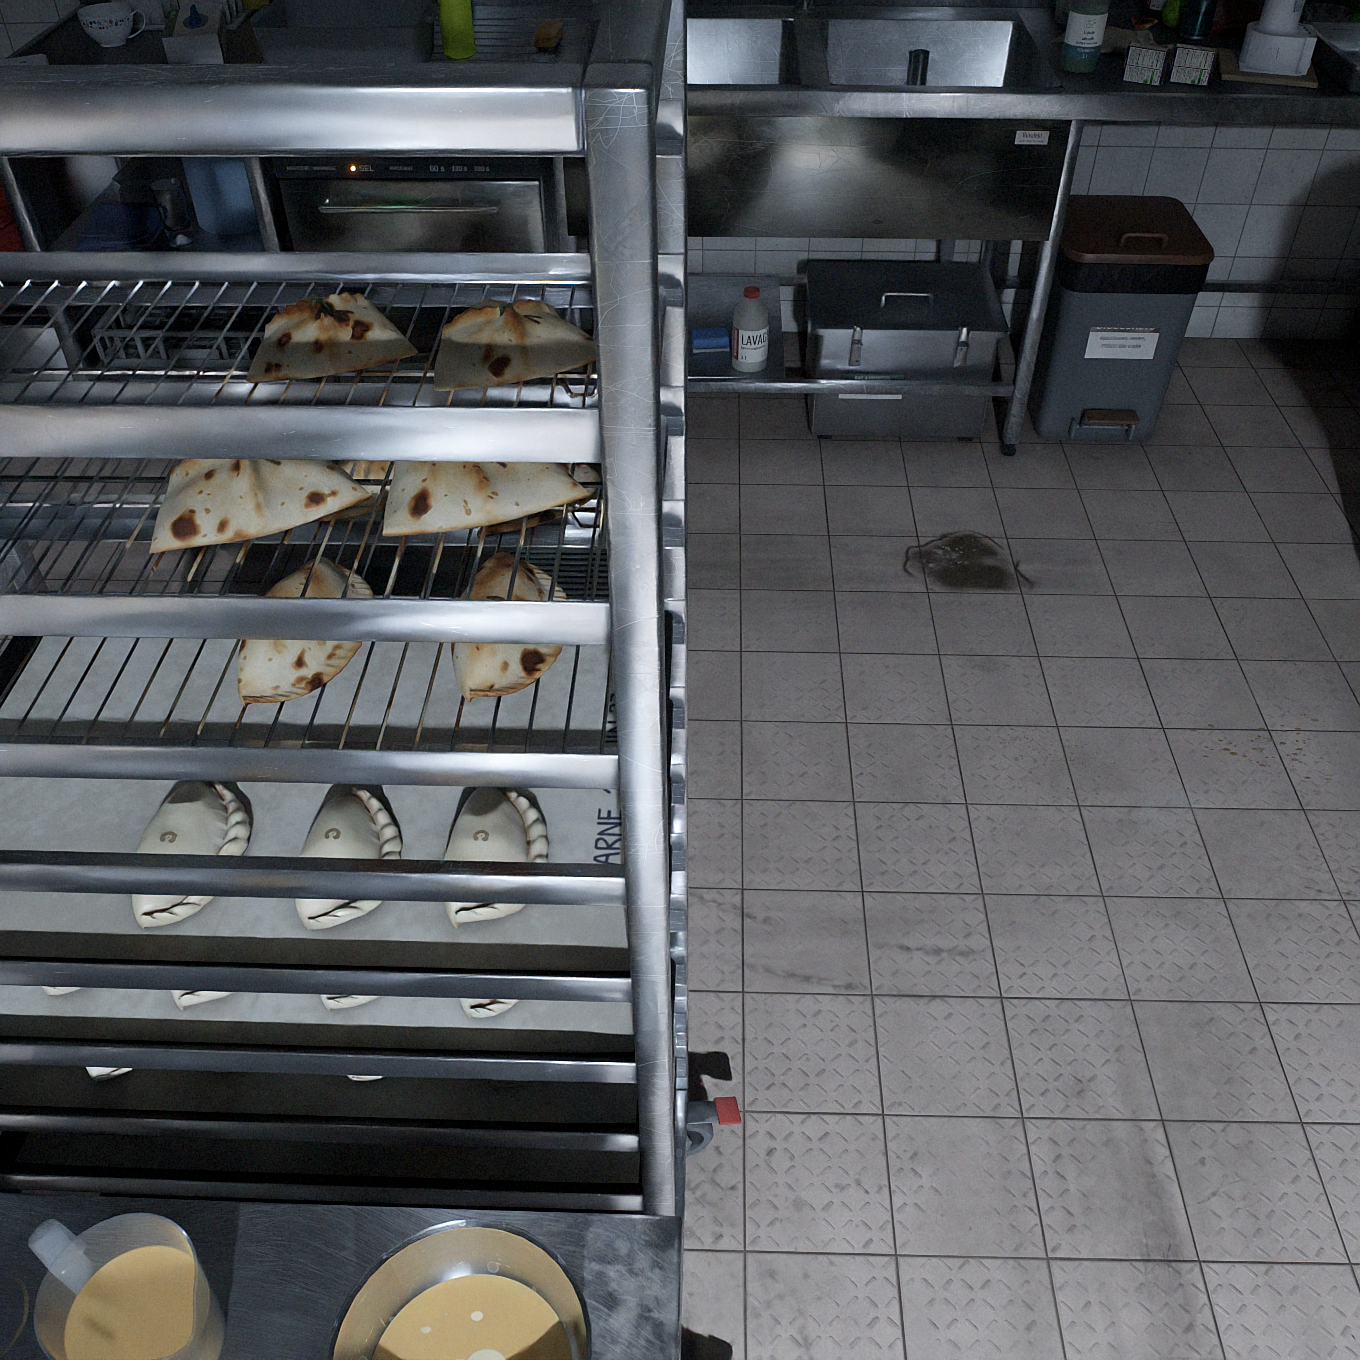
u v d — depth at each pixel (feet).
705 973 6.814
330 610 2.066
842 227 9.255
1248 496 10.144
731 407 11.187
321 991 2.846
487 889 2.567
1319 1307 5.500
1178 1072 6.358
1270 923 7.035
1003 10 10.090
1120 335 10.028
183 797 3.138
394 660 3.673
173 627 2.102
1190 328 12.075
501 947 2.929
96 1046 3.089
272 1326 2.687
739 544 9.686
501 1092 3.439
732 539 9.729
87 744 2.311
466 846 3.003
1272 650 8.747
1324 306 11.873
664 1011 2.709
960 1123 6.163
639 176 1.482
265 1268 2.779
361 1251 2.807
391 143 1.463
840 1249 5.711
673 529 3.554
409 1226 2.849
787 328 12.214
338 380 10.327
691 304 11.244
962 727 8.199
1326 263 11.583
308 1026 3.184
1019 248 11.588
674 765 4.247
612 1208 3.569
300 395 3.312
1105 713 8.290
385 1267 2.572
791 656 8.721
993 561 9.510
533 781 2.337
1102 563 9.489
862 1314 5.500
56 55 9.363
